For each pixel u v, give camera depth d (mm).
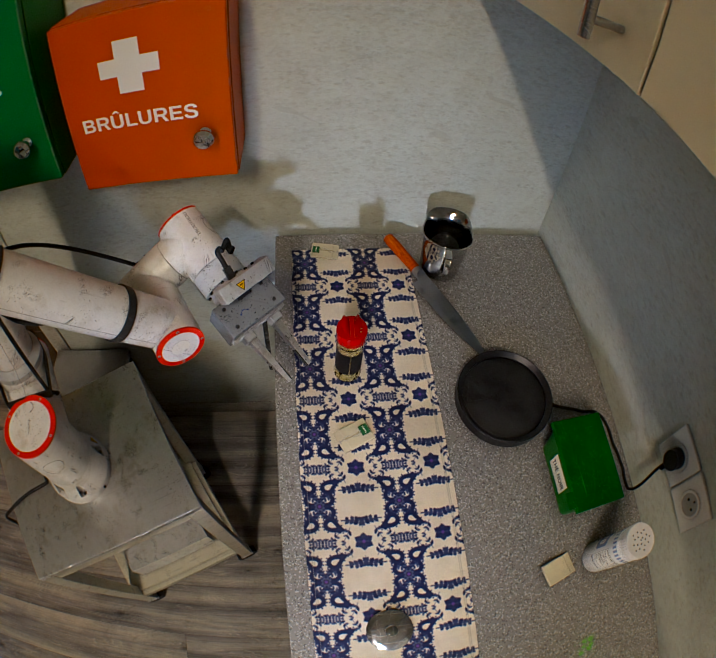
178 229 677
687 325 572
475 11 620
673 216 586
